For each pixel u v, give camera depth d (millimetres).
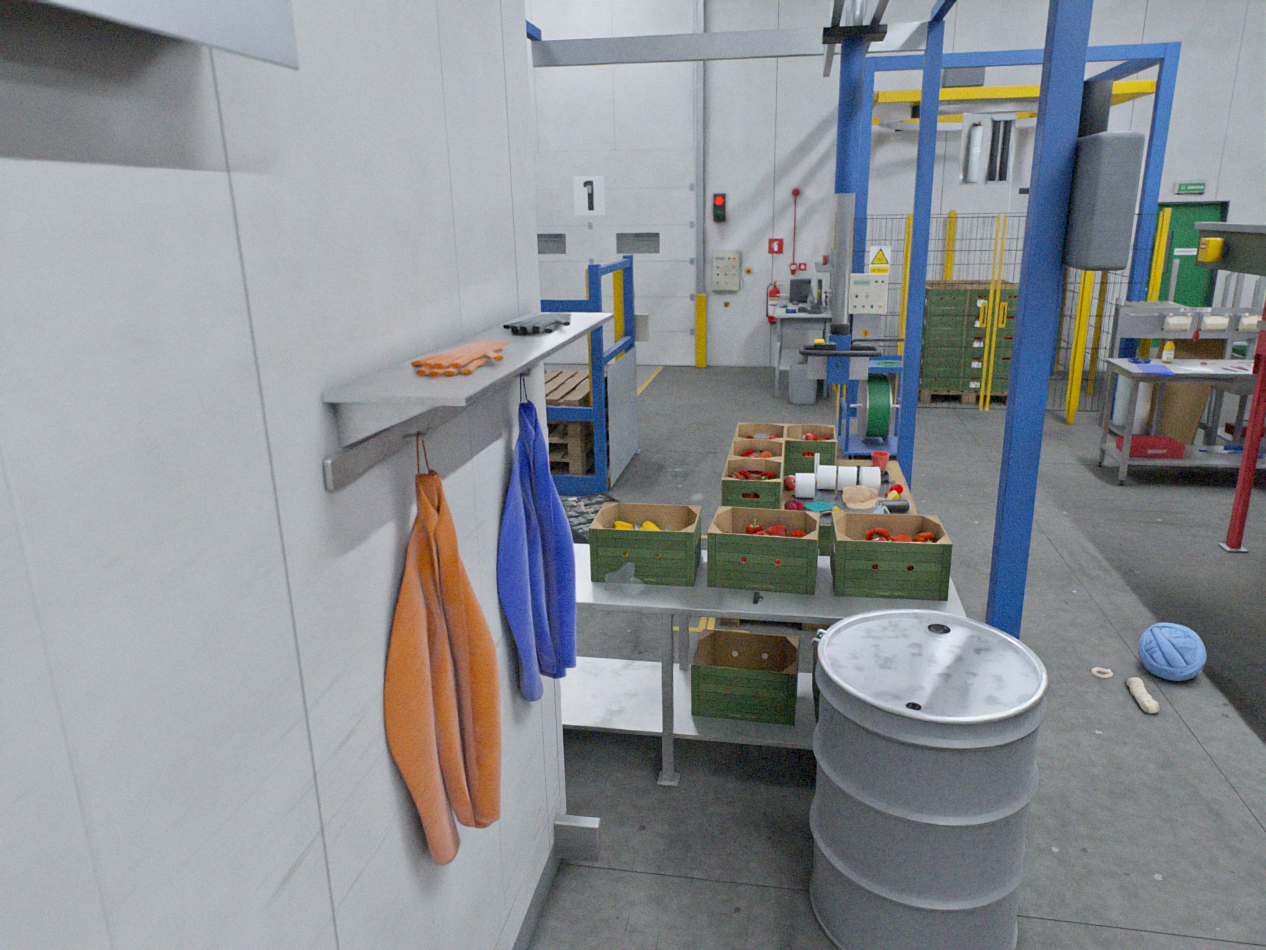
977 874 2348
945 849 2316
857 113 3671
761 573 3189
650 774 3364
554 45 5090
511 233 2234
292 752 1321
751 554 3177
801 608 3065
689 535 3197
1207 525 5862
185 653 1081
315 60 1325
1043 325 2497
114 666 970
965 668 2483
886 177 10968
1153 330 6874
